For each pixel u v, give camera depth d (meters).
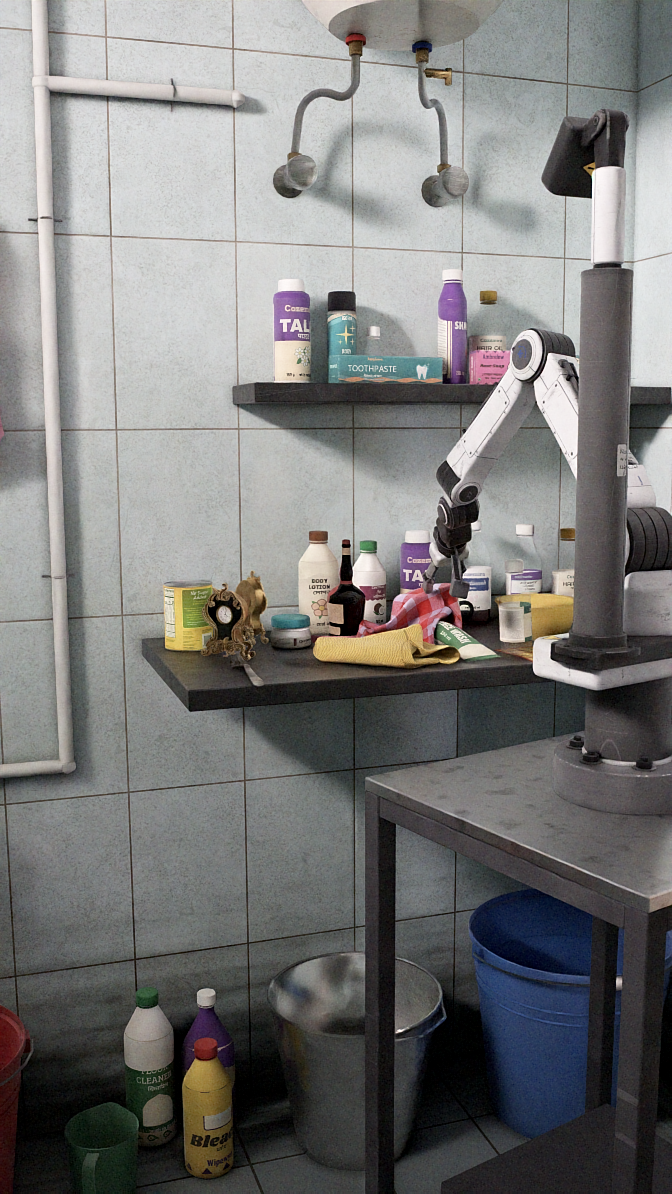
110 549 1.837
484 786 1.340
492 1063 1.963
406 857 2.087
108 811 1.896
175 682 1.588
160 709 1.900
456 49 1.901
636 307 2.062
